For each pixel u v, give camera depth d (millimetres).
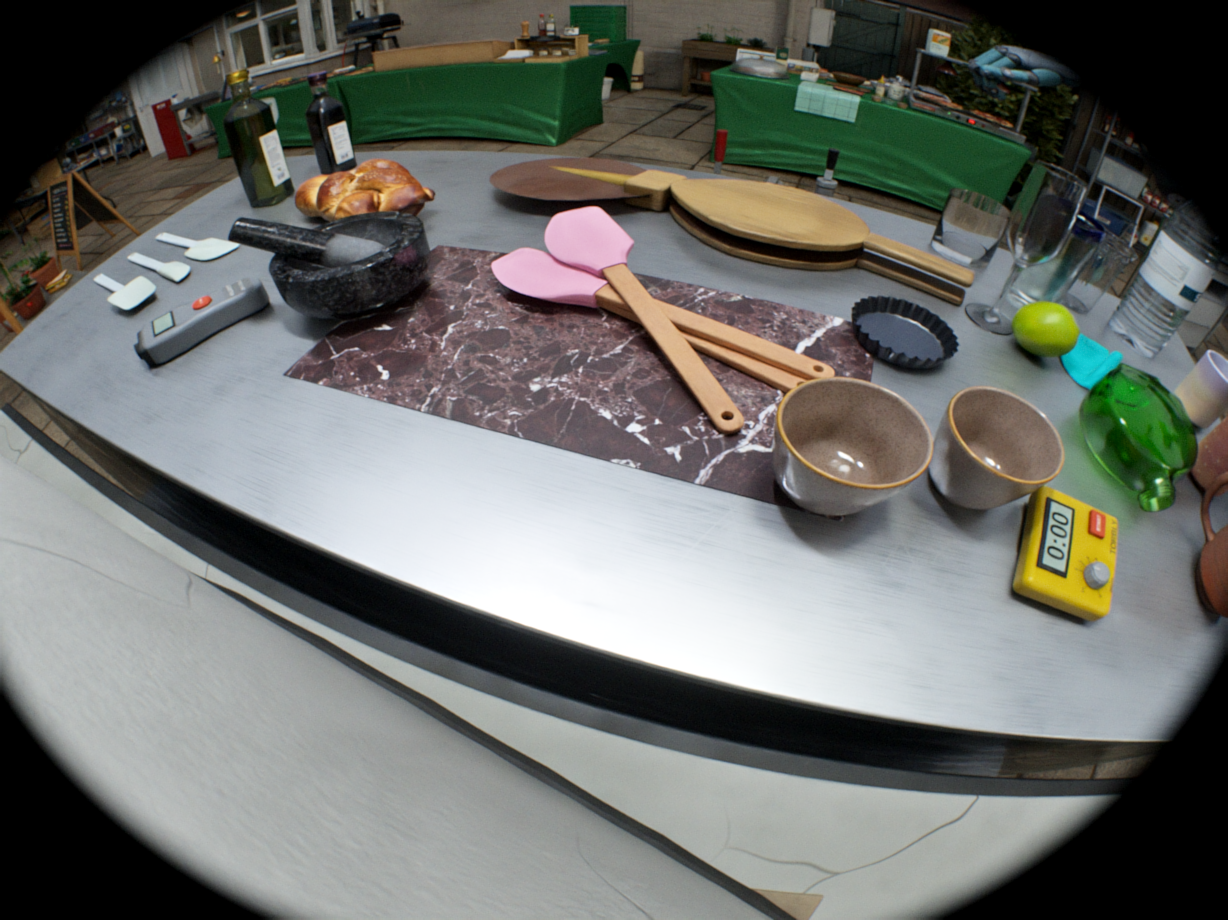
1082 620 284
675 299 485
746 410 401
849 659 284
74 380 444
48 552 92
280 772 77
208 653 110
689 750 296
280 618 291
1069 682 255
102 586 100
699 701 420
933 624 294
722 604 310
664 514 348
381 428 392
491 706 272
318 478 364
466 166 718
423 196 566
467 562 326
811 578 319
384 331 461
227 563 371
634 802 236
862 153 2628
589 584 318
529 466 371
